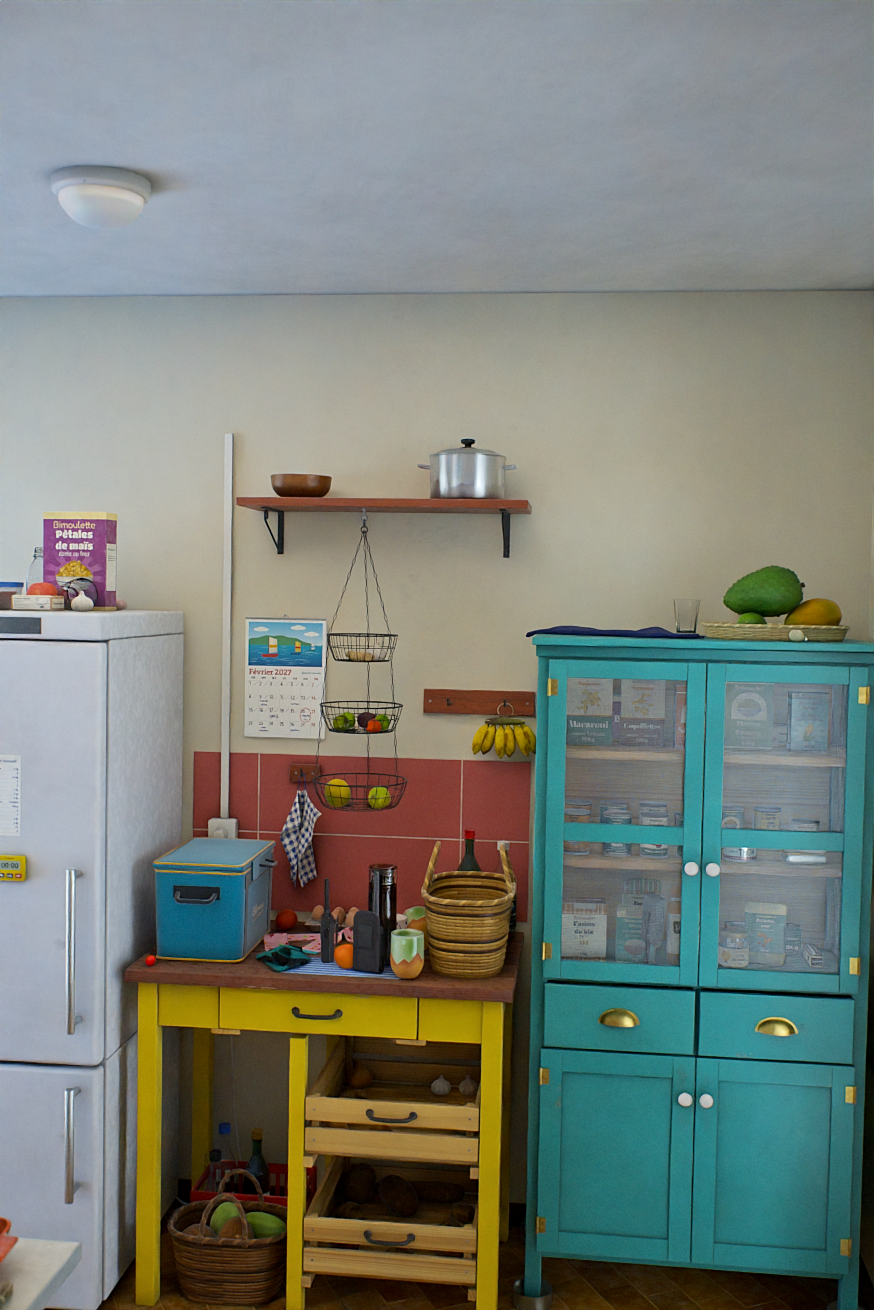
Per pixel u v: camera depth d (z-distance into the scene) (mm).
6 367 3892
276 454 3809
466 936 3262
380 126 2408
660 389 3676
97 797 3187
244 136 2474
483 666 3766
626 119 2350
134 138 2497
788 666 3228
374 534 3786
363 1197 3651
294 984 3251
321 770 3826
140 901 3499
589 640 3269
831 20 1936
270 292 3756
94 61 2136
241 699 3852
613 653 3289
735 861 3361
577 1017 3324
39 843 3206
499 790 3769
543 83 2193
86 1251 3237
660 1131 3320
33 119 2405
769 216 2925
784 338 3631
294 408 3797
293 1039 3293
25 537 3907
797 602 3371
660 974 3296
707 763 3260
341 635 3550
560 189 2760
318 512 3802
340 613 3807
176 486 3847
